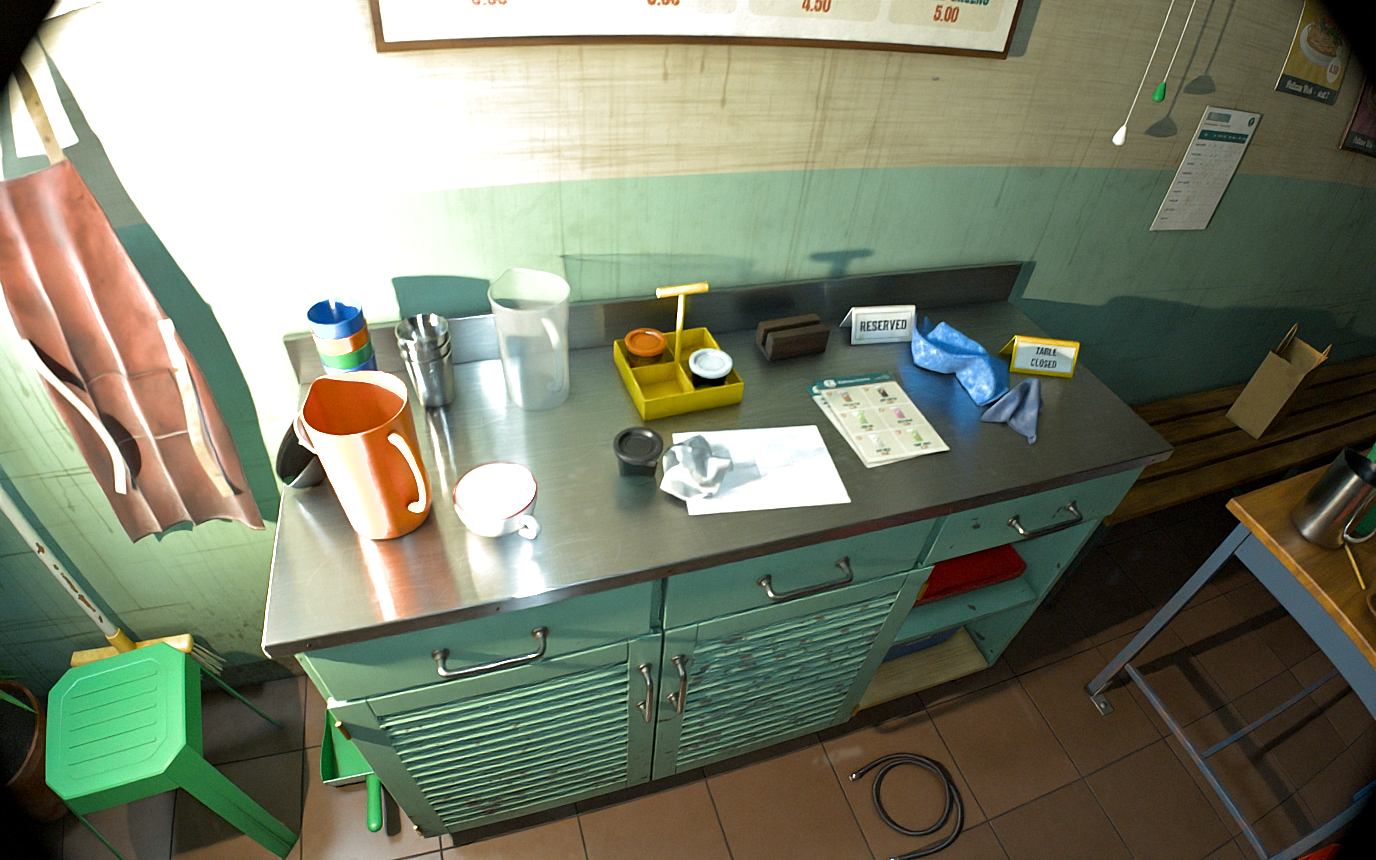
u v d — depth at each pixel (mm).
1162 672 1780
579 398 1087
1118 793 1519
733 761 1544
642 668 1035
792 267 1234
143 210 822
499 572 826
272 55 760
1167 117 1255
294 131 828
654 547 872
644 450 927
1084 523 1301
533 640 897
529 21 818
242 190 854
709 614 996
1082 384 1229
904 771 1549
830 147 1092
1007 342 1316
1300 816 1451
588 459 984
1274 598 1997
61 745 987
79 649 1306
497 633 860
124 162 774
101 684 1084
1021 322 1380
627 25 858
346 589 788
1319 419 2007
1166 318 1723
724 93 979
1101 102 1185
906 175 1173
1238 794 1511
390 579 805
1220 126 1307
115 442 966
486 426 1021
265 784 1398
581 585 825
